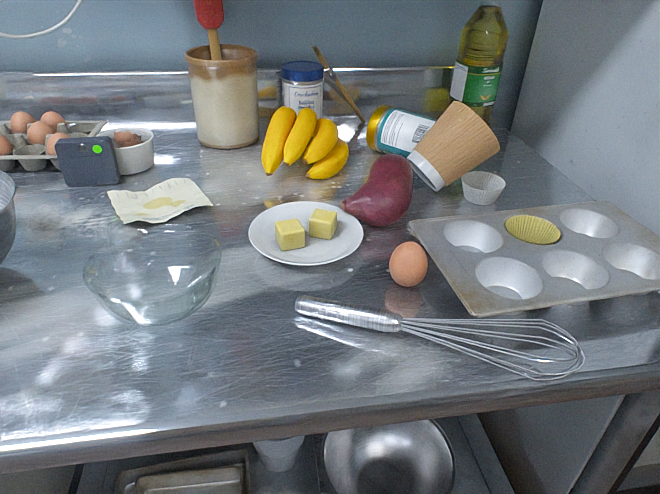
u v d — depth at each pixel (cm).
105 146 72.0
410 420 44.9
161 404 42.2
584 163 89.7
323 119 83.7
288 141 74.5
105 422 40.6
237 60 79.7
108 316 51.1
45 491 100.0
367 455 103.5
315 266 59.4
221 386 44.0
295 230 59.9
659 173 73.3
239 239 63.9
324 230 62.4
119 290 54.6
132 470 99.5
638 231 61.8
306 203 68.6
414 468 100.7
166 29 94.0
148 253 60.7
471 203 73.8
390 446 104.3
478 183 76.9
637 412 62.1
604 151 84.4
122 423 40.5
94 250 60.9
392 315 48.3
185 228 65.7
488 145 70.3
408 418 44.6
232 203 71.7
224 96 82.2
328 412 42.6
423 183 79.0
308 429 43.1
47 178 76.7
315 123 79.8
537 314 53.3
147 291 54.6
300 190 75.7
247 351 47.6
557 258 58.1
